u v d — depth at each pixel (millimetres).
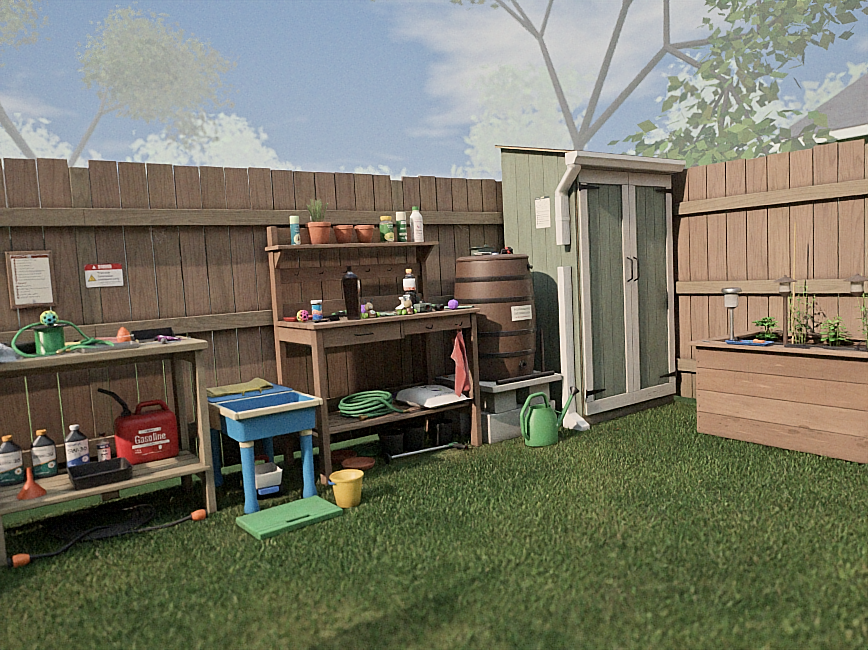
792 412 3681
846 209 4066
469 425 4505
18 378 3241
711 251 4828
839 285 4102
